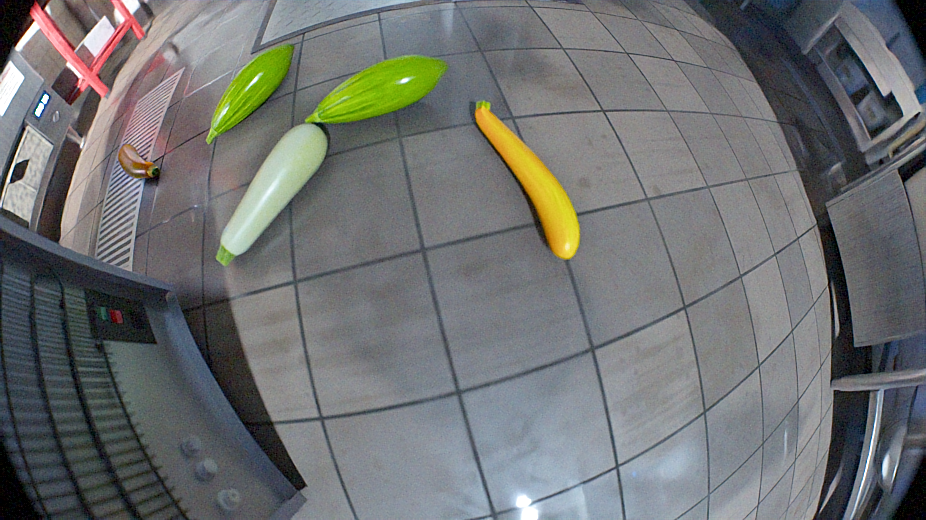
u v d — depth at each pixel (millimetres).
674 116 390
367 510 230
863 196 212
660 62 432
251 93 306
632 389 278
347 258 299
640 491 244
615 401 274
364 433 254
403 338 282
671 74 425
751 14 798
